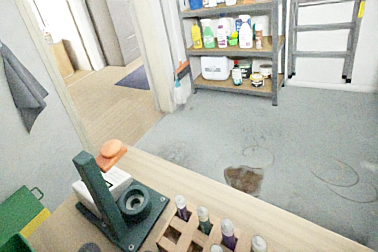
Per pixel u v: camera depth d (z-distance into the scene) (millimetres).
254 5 1549
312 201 1100
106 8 3222
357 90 1713
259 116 1740
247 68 1998
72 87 3376
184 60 2178
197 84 2219
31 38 1051
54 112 1174
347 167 1211
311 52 1722
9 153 1020
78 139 1306
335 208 1053
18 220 876
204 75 2232
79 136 1305
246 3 1615
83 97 2936
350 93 1720
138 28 1827
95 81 3357
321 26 1591
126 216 331
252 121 1710
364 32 1545
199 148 1600
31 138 1092
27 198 966
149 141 1809
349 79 1650
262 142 1501
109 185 370
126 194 360
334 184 1148
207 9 1784
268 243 276
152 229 325
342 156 1273
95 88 3110
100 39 3675
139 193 366
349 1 1517
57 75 1165
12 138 1024
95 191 270
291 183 1202
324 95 1770
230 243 259
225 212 320
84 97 2928
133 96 2600
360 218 1001
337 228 985
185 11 1952
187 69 2114
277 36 1548
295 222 289
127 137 1930
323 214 1042
